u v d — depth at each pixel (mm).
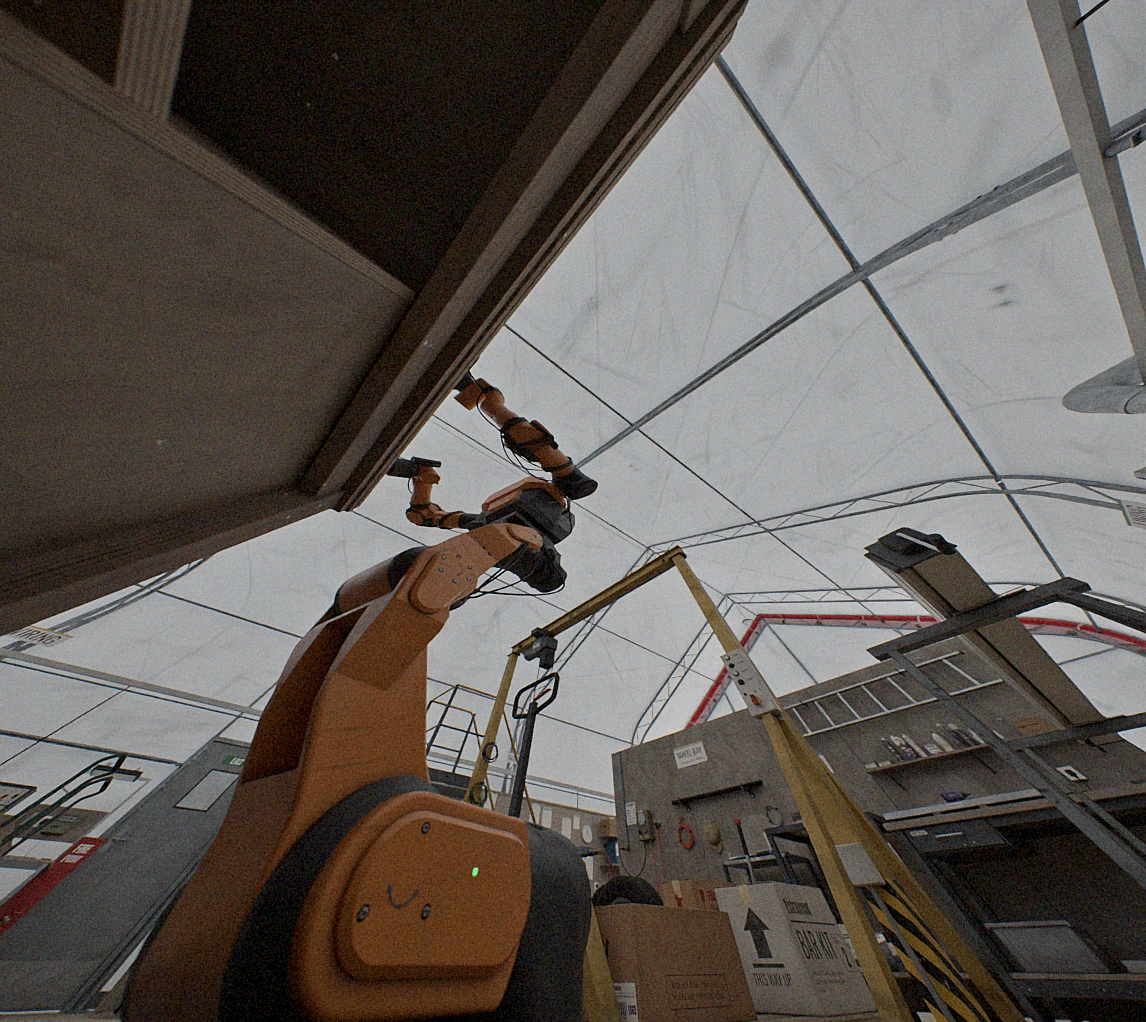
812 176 2318
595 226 3130
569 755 7014
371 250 418
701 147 2463
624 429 5283
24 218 152
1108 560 3978
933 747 2595
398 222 402
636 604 8583
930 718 2815
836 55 1784
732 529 6800
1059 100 1285
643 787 4120
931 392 3300
